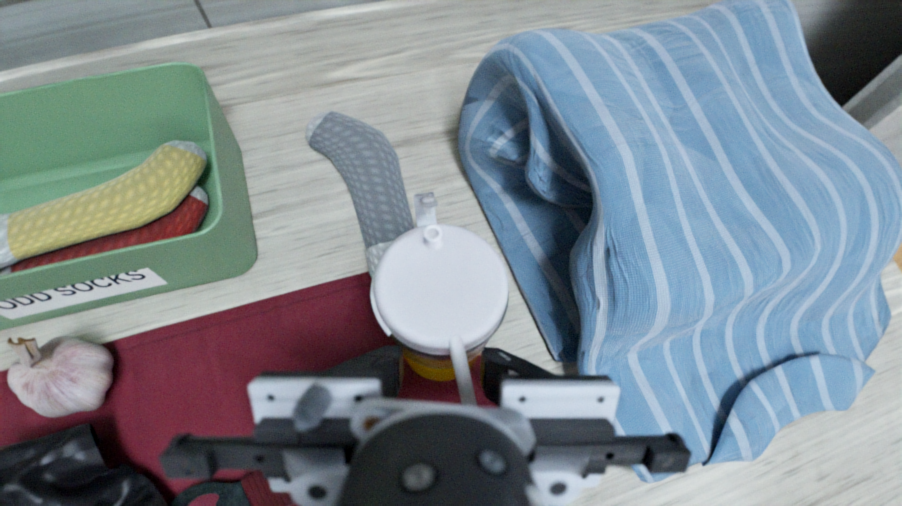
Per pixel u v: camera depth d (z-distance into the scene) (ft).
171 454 0.376
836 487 1.020
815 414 1.064
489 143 0.949
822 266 0.890
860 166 0.875
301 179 1.068
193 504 0.848
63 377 0.769
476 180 1.072
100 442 0.857
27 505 0.688
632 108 0.768
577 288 0.826
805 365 1.028
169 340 0.926
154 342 0.921
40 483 0.702
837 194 0.848
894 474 1.047
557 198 0.936
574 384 0.437
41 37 0.812
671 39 0.877
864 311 1.116
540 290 1.021
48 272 0.729
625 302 0.767
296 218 1.039
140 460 0.857
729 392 1.025
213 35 0.920
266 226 1.025
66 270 0.740
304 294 0.989
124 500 0.803
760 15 0.933
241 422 0.900
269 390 0.405
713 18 0.935
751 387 0.995
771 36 0.940
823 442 1.047
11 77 0.838
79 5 0.788
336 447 0.403
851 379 1.047
